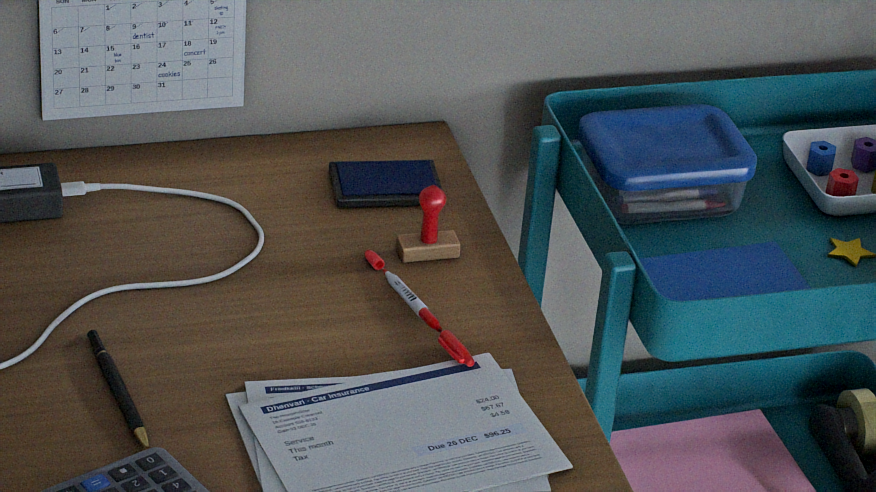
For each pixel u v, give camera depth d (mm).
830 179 1916
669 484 2082
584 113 1955
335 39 1884
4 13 1788
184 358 1647
